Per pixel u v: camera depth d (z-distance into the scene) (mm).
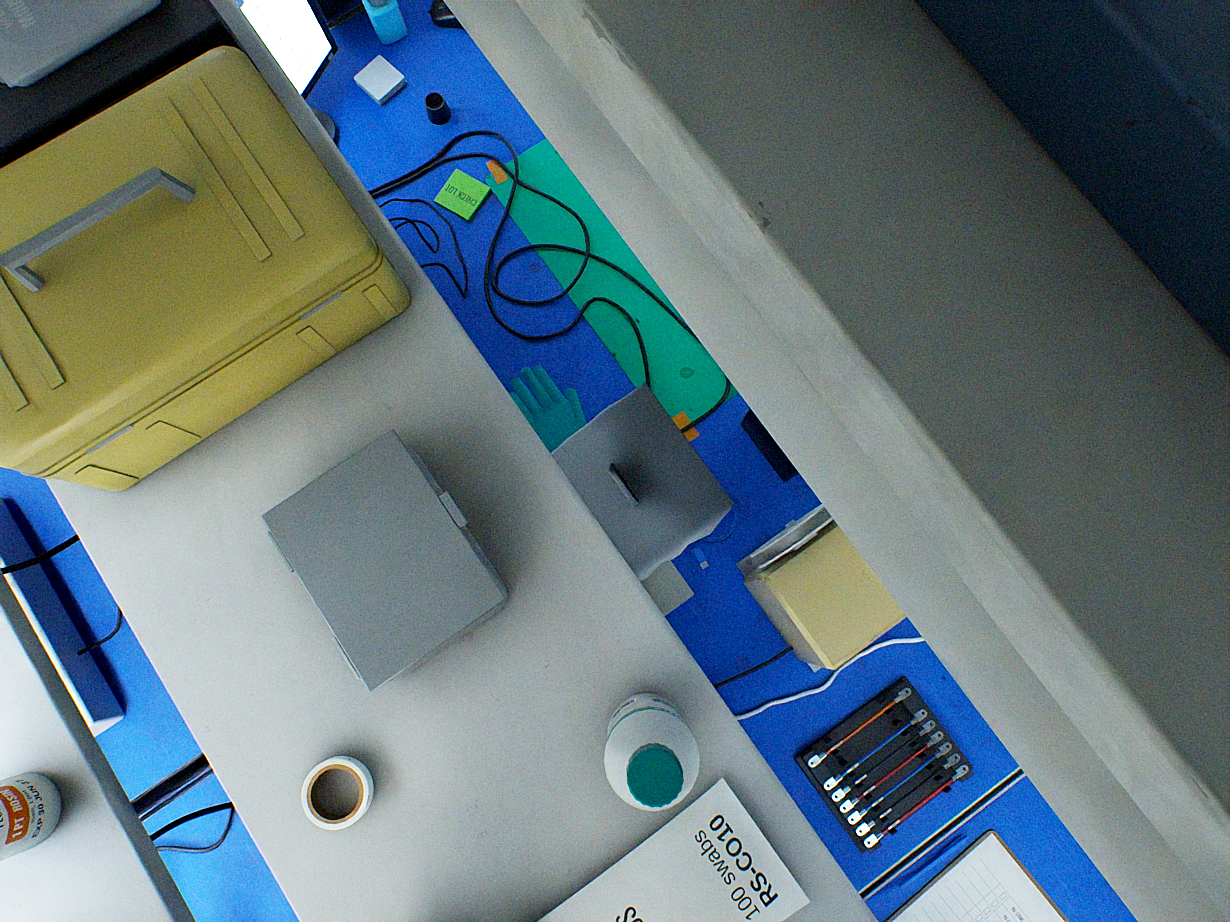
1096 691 116
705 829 576
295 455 643
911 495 132
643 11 130
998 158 125
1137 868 139
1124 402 118
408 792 595
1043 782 149
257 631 617
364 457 591
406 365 657
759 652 1281
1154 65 102
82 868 641
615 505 934
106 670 1237
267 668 612
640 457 922
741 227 127
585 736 603
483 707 606
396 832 590
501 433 646
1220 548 114
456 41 1486
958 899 1210
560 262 1403
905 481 131
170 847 1180
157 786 773
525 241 1412
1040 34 113
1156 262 119
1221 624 112
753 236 125
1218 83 100
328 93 1466
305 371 647
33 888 638
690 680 610
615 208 168
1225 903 122
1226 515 115
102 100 592
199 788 1205
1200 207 107
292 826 591
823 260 122
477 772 598
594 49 136
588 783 596
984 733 1258
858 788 1216
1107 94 109
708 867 568
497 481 639
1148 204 114
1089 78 110
